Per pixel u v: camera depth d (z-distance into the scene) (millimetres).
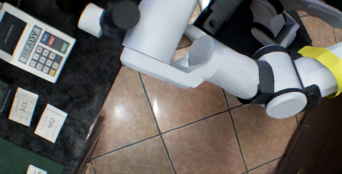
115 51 734
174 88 1644
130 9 311
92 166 1223
